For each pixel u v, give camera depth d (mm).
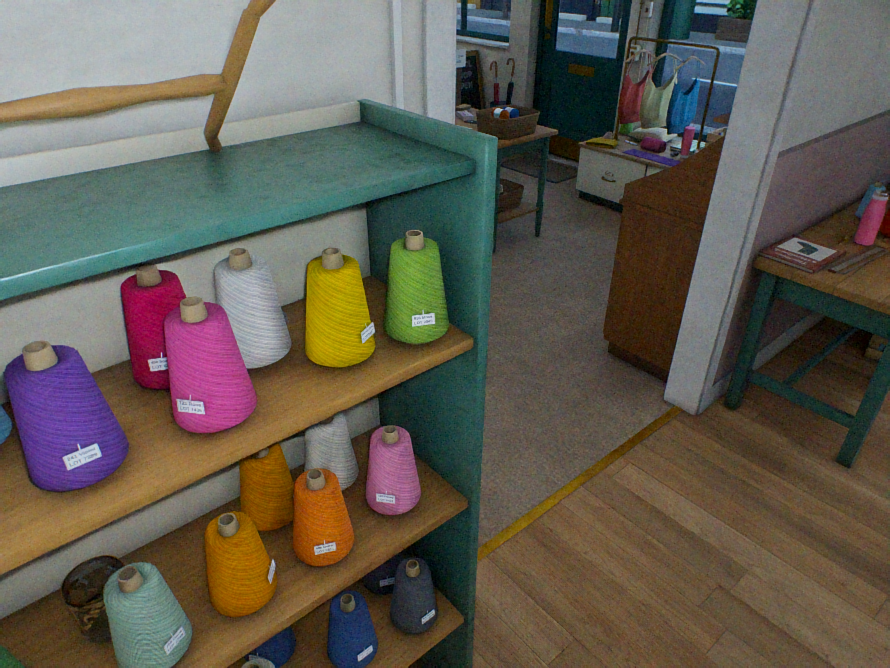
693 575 2066
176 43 834
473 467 1127
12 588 958
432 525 1132
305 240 1049
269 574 967
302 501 982
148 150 832
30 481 719
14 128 757
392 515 1142
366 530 1113
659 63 4991
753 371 2693
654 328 2907
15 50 728
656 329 2900
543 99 6008
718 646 1858
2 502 692
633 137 4918
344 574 1035
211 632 947
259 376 895
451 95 1152
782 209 2469
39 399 640
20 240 609
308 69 968
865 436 2425
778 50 2020
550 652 1838
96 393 691
